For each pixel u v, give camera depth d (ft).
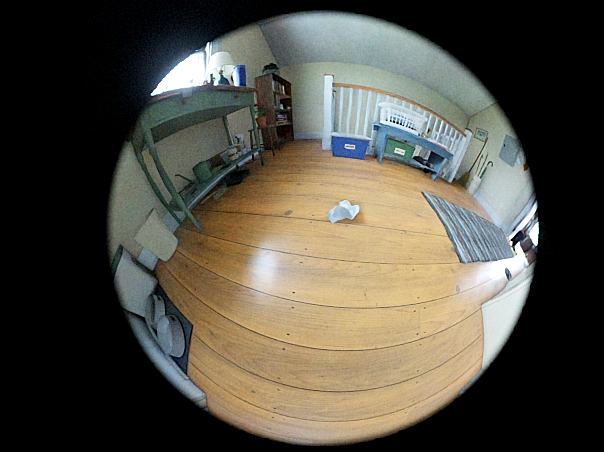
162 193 1.116
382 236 1.660
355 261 1.418
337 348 0.784
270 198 2.210
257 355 0.661
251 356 0.637
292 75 3.402
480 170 2.799
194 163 1.866
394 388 0.361
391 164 4.013
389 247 1.535
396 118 2.427
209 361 0.416
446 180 4.198
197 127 1.435
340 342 0.824
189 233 1.577
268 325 0.899
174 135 0.883
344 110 5.191
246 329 0.827
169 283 0.851
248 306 0.997
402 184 2.864
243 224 1.762
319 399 0.378
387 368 0.566
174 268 1.049
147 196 0.700
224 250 1.425
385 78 2.881
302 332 0.887
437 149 2.616
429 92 2.414
